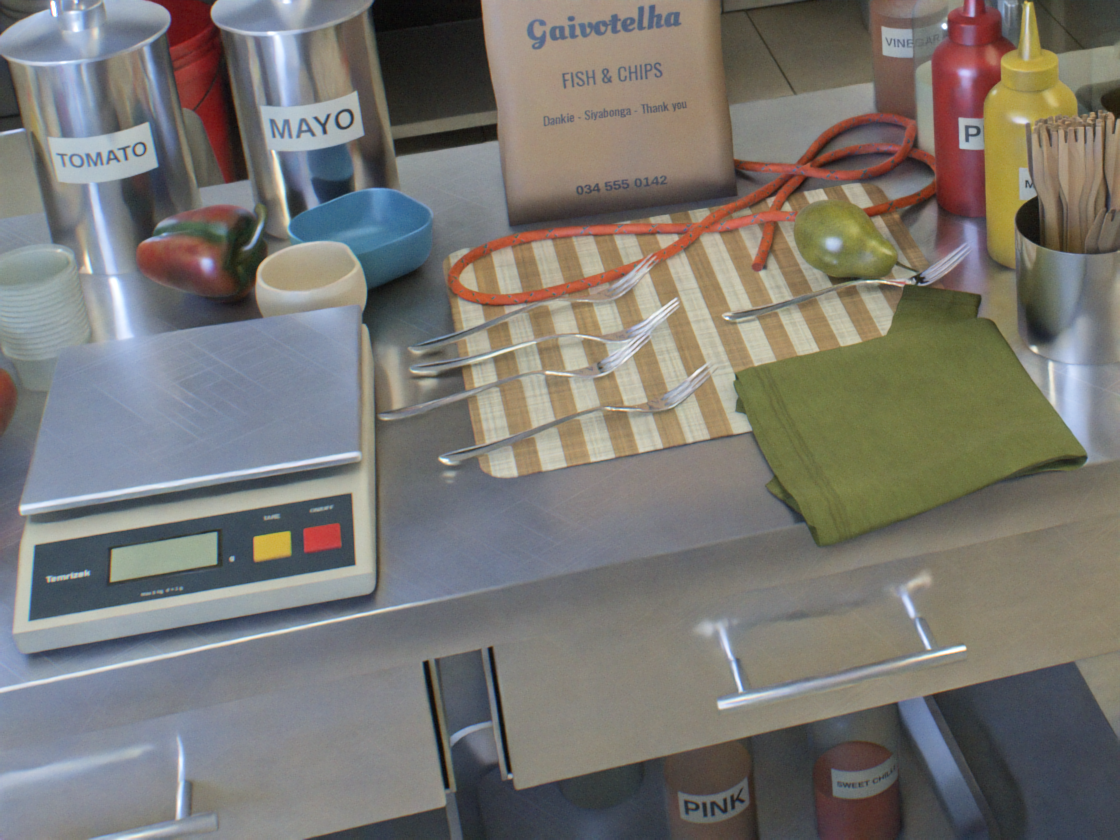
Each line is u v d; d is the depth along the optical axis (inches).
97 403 54.57
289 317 58.26
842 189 69.18
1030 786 67.68
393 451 56.31
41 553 50.16
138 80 64.02
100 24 64.40
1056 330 58.71
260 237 63.25
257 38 64.38
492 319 61.60
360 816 53.22
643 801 67.67
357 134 66.61
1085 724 70.23
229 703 50.77
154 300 64.28
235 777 51.67
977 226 66.64
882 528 52.75
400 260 63.96
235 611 49.72
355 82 66.07
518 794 68.17
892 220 67.07
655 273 64.49
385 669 51.67
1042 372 58.67
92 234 65.16
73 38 63.62
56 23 64.71
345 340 57.02
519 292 63.73
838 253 62.24
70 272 58.97
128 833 49.62
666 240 66.41
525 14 65.04
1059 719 70.50
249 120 66.04
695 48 66.71
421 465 55.66
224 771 51.50
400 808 53.48
